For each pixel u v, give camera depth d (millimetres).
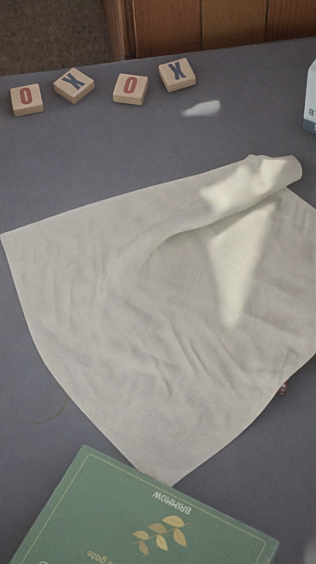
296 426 1090
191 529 991
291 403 1106
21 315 1186
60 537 993
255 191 1252
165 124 1343
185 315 1174
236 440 1085
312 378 1122
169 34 1460
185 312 1176
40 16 2582
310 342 1127
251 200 1248
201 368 1134
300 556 1011
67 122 1353
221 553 976
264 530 1028
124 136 1334
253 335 1155
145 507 1006
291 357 1122
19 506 1055
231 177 1273
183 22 1445
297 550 1015
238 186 1259
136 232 1237
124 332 1164
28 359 1153
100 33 2536
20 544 1032
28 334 1171
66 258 1227
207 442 1084
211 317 1171
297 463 1067
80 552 984
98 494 1016
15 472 1077
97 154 1319
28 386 1134
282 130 1327
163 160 1308
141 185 1287
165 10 1423
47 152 1325
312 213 1247
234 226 1241
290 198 1262
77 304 1189
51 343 1161
